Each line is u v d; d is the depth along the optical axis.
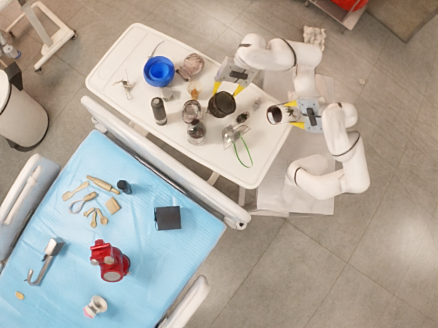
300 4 2.596
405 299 2.195
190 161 2.227
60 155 2.131
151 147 1.292
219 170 1.314
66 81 2.237
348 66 2.521
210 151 1.327
